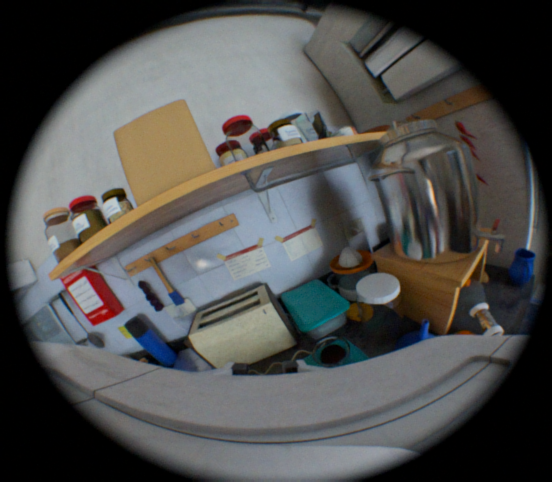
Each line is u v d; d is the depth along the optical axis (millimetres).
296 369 77
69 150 289
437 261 232
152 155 249
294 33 388
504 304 170
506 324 135
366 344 327
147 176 258
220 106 434
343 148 361
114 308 409
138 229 315
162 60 304
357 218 640
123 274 443
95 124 305
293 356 382
